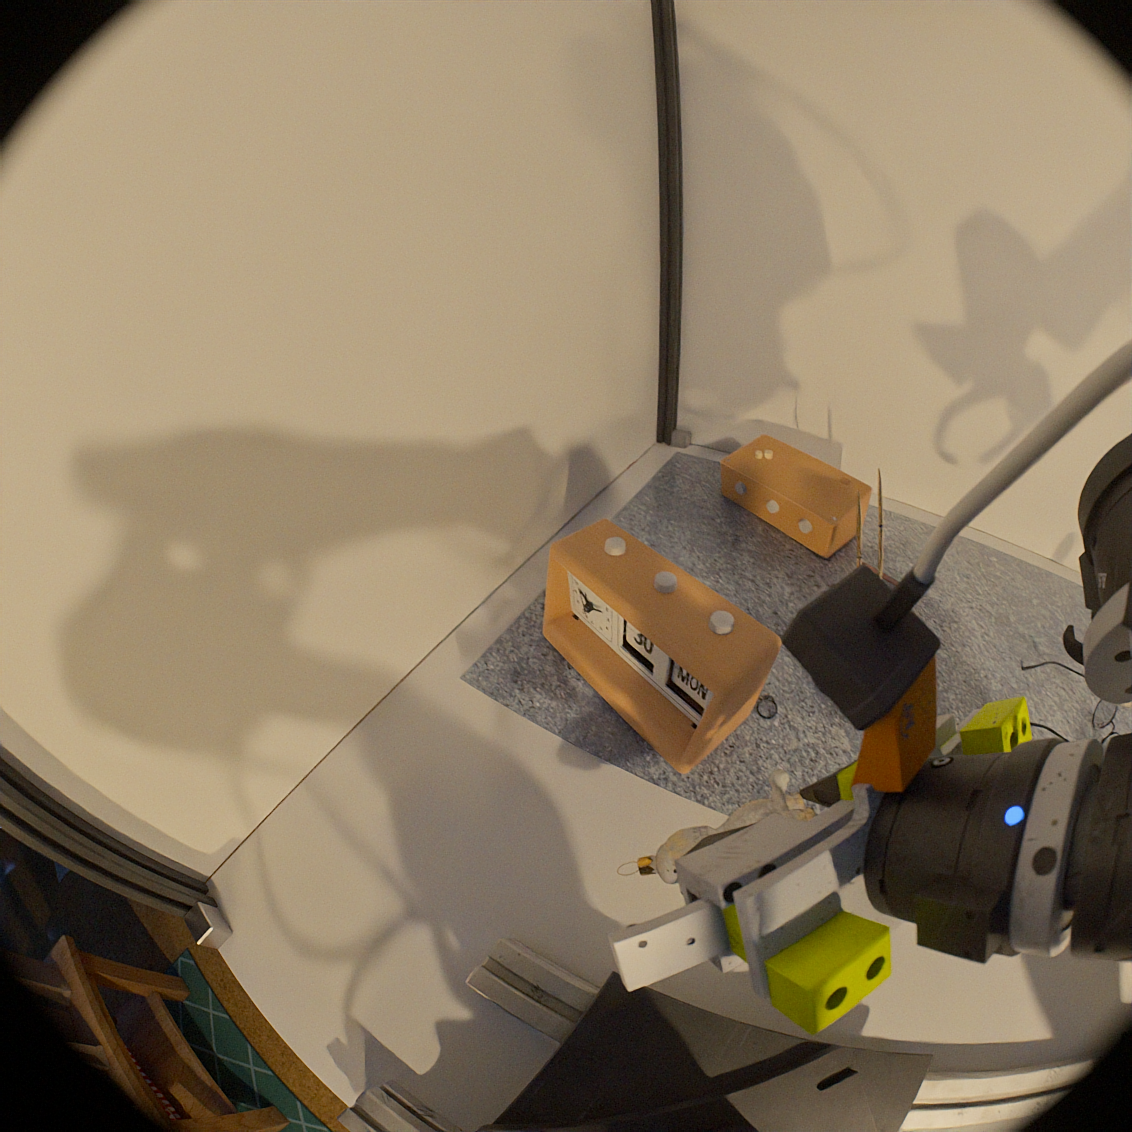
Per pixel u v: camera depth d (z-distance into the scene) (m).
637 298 0.557
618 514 0.594
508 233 0.316
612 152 0.379
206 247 0.126
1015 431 0.425
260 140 0.114
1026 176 0.204
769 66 0.302
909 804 0.084
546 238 0.358
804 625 0.100
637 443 0.713
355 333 0.239
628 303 0.540
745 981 0.170
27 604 0.083
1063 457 0.384
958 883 0.054
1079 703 0.261
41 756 0.081
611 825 0.274
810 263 0.484
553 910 0.223
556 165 0.321
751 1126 0.064
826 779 0.172
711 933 0.089
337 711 0.316
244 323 0.169
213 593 0.200
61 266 0.056
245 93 0.085
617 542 0.348
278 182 0.140
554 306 0.411
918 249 0.379
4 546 0.067
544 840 0.266
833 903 0.080
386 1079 0.103
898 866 0.075
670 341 0.654
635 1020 0.135
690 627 0.283
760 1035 0.116
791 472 0.538
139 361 0.121
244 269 0.153
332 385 0.239
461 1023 0.151
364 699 0.343
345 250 0.203
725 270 0.559
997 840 0.050
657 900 0.226
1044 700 0.282
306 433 0.234
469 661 0.403
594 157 0.359
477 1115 0.092
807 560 0.500
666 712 0.322
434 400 0.324
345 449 0.266
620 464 0.678
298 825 0.254
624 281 0.511
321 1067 0.096
